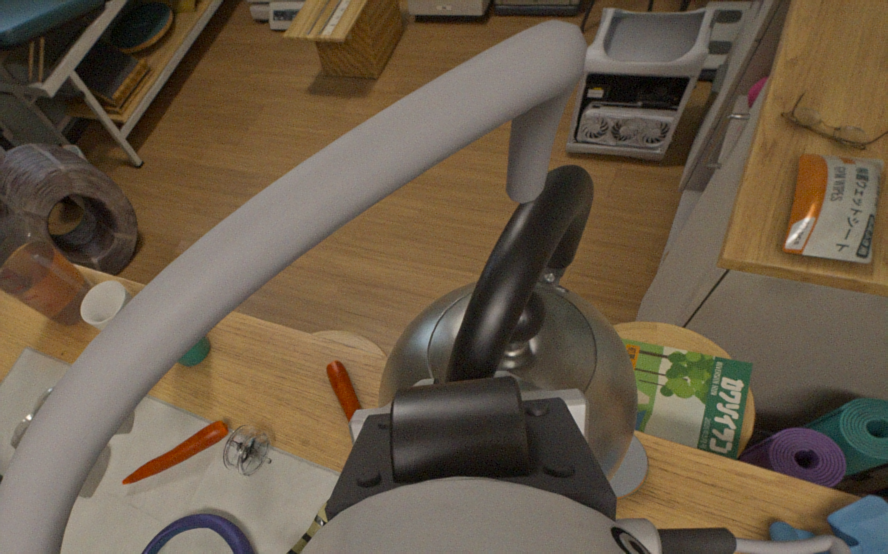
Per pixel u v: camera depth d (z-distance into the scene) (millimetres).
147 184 2399
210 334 705
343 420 602
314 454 595
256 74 2505
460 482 71
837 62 782
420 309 1750
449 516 63
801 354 820
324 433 602
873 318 699
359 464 115
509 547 56
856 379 818
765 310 768
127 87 2320
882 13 794
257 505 588
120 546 614
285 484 589
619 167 1758
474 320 165
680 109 1519
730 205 790
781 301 740
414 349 272
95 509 644
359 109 2215
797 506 453
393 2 2159
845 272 662
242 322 698
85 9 1980
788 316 760
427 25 2310
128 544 612
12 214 1799
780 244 698
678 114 1535
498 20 2200
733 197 789
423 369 260
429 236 1857
